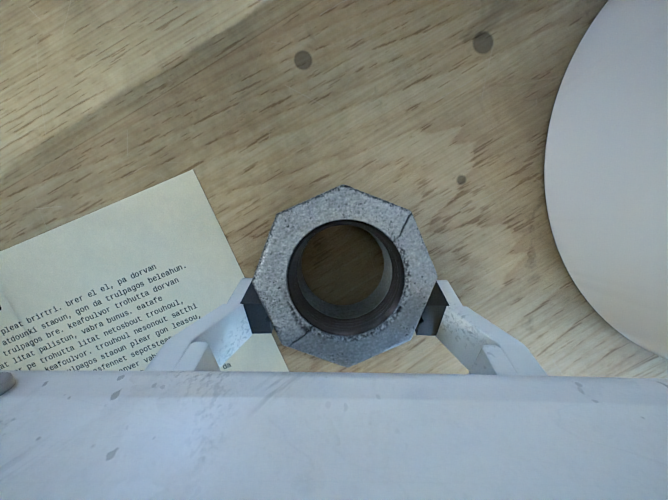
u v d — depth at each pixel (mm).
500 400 51
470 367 84
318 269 112
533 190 111
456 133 108
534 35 105
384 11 103
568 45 106
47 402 50
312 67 104
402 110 106
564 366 119
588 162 88
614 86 80
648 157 71
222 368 114
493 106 107
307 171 108
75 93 103
